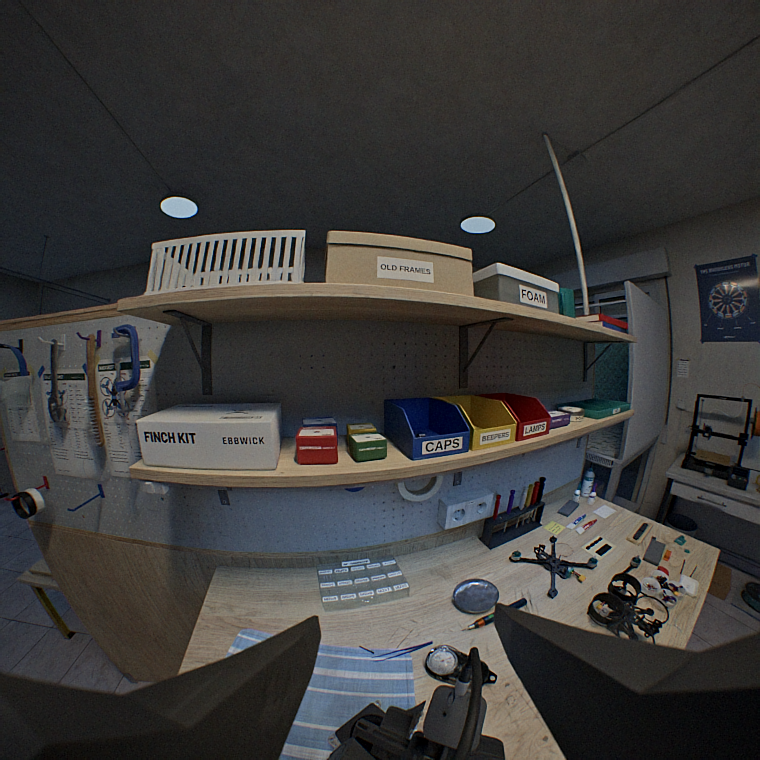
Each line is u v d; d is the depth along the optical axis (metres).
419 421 0.572
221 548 0.465
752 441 0.603
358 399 0.551
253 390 0.484
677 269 1.060
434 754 0.069
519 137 0.822
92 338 0.314
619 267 1.510
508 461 0.693
